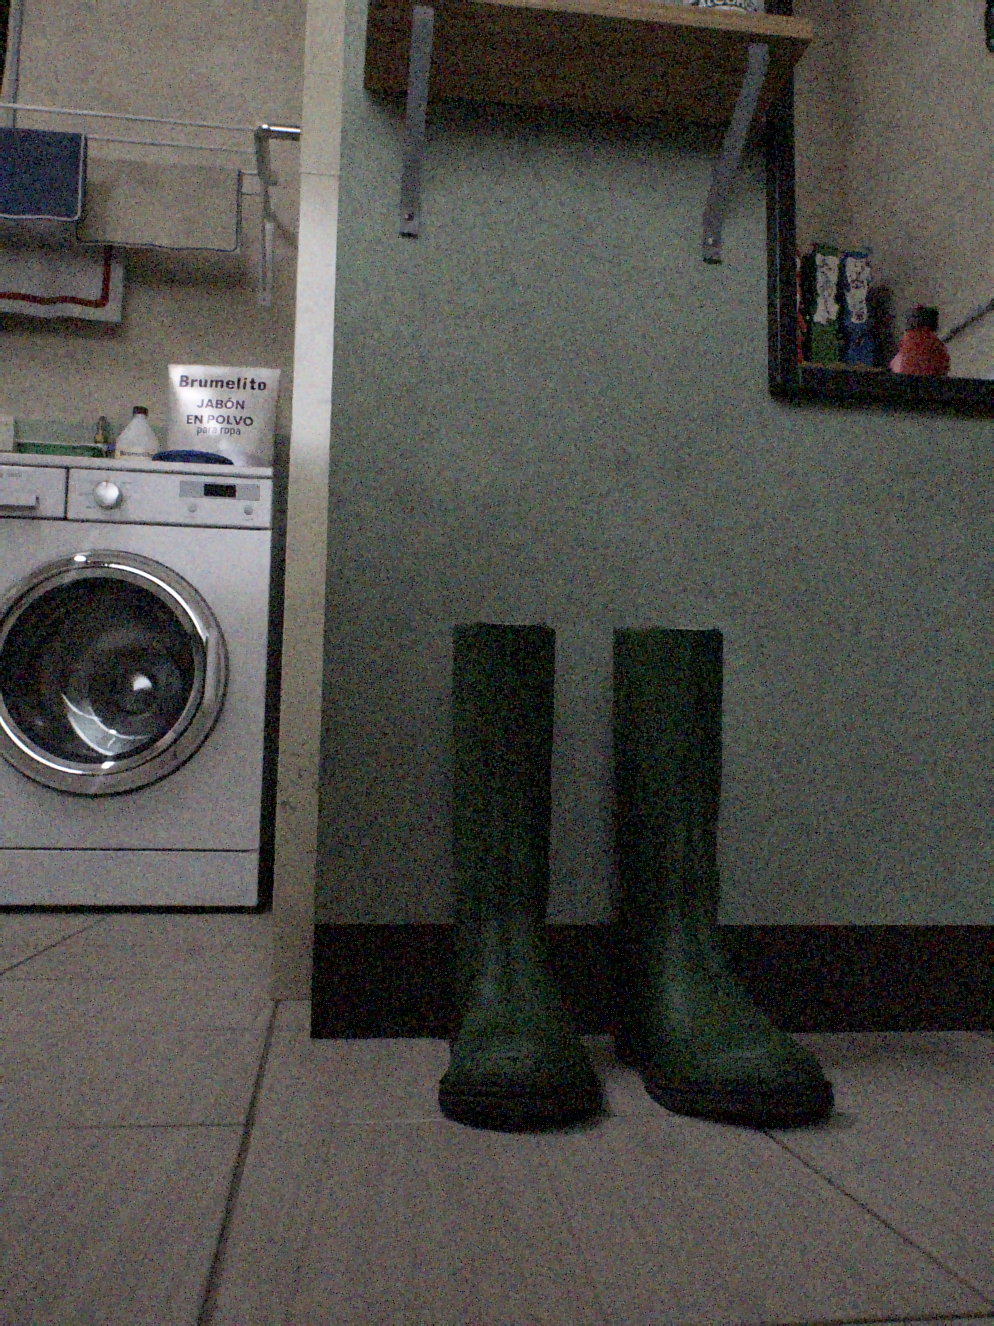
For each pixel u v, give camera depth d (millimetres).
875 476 1217
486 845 970
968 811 1190
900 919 1167
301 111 3059
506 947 924
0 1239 575
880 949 1160
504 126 1202
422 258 1174
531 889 948
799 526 1198
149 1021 1147
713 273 1217
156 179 2770
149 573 2234
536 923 943
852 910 1161
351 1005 1083
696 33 1088
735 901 1145
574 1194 655
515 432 1167
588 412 1180
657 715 991
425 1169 696
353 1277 536
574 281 1194
